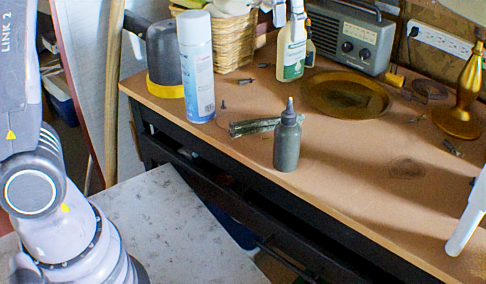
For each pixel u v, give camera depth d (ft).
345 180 2.188
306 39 2.950
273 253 2.413
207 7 2.882
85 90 3.242
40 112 1.135
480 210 1.414
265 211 2.565
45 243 1.341
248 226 2.733
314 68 3.281
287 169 2.215
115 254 1.647
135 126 3.456
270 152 2.391
